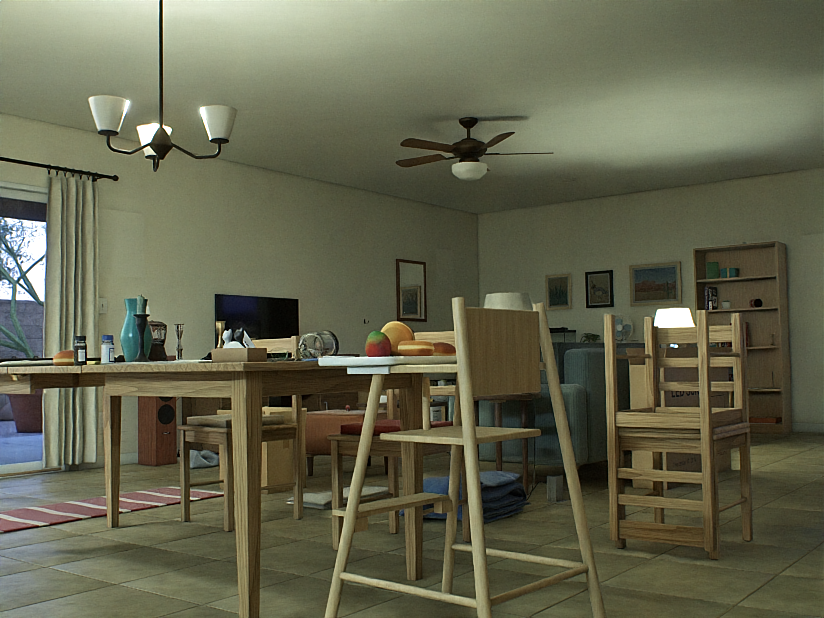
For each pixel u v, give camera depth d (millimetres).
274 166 7949
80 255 6373
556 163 8040
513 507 4299
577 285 9921
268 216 8039
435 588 2928
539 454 5008
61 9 4345
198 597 2866
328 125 6601
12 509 4696
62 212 6313
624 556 3341
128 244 6859
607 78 5600
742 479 3572
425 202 9917
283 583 3030
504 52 5091
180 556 3483
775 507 4338
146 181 7015
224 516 3991
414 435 2283
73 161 6515
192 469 6357
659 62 5309
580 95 5957
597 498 4723
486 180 8753
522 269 10360
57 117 6238
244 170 7835
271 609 2712
